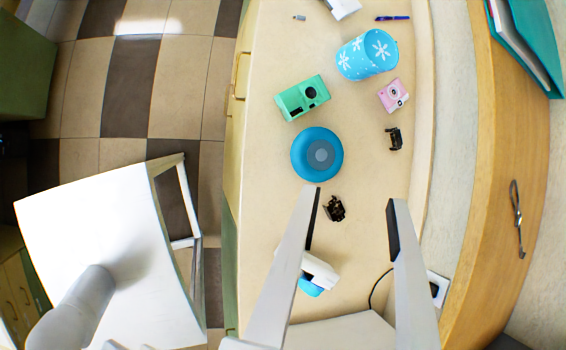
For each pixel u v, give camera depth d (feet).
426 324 0.207
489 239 0.739
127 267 1.541
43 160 3.218
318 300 2.090
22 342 1.604
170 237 4.366
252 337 0.198
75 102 3.342
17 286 1.947
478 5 0.617
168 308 1.682
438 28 1.786
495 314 0.948
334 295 2.138
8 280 1.748
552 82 0.854
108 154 3.760
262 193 1.792
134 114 3.831
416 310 0.222
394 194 2.183
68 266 1.357
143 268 1.585
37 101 2.581
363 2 1.820
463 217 1.682
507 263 0.865
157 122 4.006
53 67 2.978
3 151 2.151
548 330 0.791
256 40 1.607
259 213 1.805
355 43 1.538
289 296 0.237
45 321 0.698
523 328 0.987
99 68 3.412
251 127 1.698
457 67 1.669
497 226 0.751
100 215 1.432
